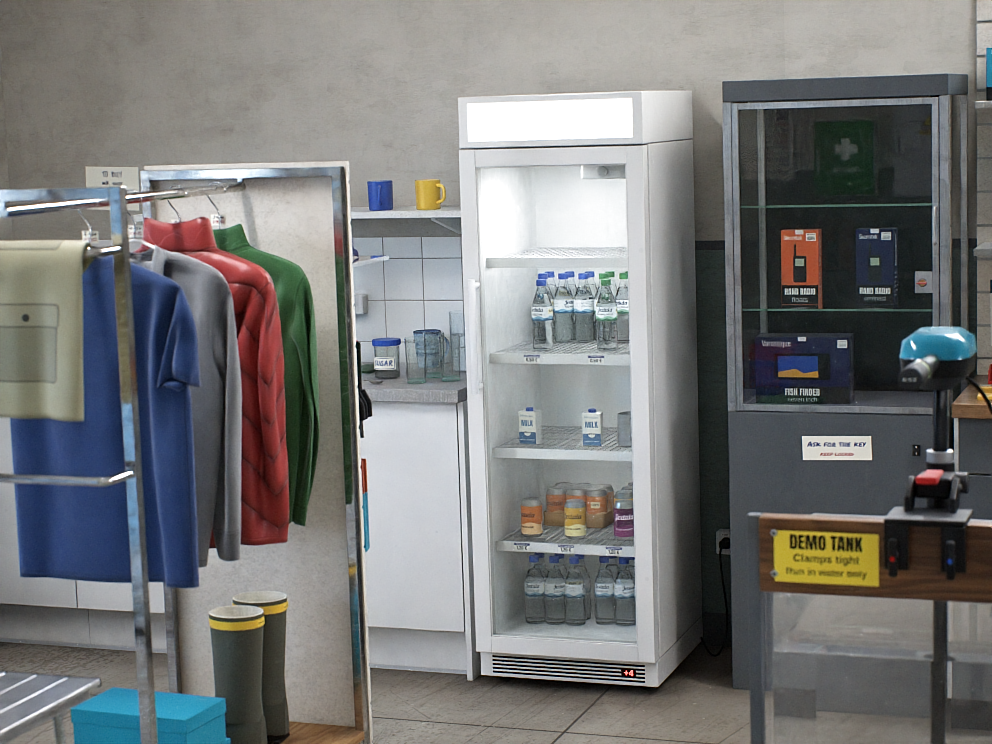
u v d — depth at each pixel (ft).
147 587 13.008
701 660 20.713
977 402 18.082
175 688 16.903
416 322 21.896
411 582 20.328
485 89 21.292
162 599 21.350
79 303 12.378
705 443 20.999
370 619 20.542
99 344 13.978
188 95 22.491
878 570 12.439
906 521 12.228
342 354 15.957
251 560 16.596
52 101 23.092
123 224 12.658
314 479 16.296
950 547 12.015
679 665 20.556
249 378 14.961
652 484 19.151
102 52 22.786
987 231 19.632
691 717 18.808
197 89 22.443
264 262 15.578
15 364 12.580
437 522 20.140
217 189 15.639
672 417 19.816
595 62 20.844
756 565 12.750
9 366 12.598
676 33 20.513
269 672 15.981
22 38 23.114
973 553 12.227
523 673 19.921
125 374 12.778
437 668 20.595
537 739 18.305
